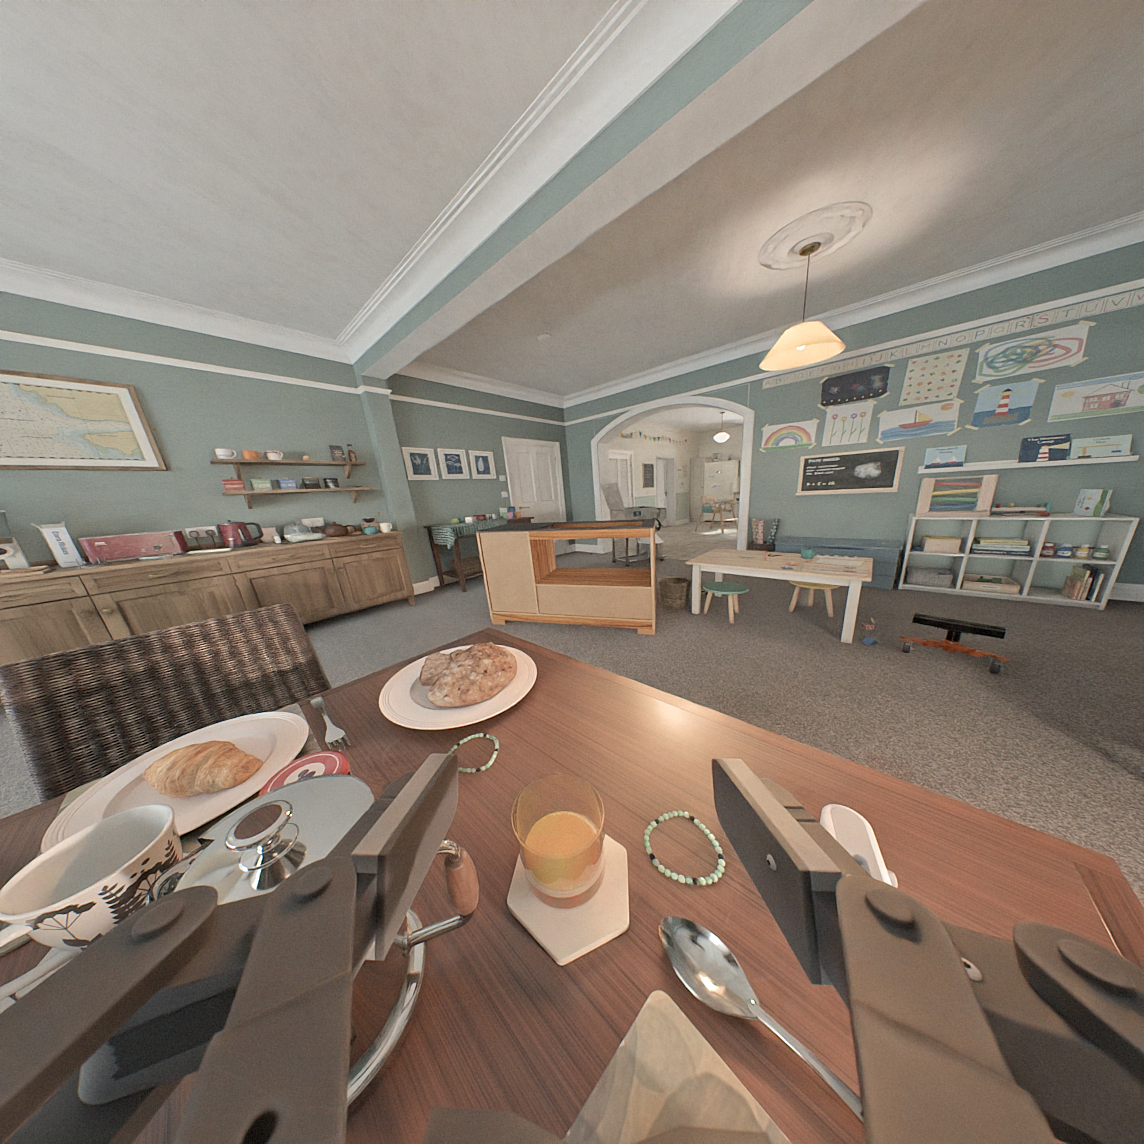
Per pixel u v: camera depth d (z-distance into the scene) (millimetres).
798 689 1497
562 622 2308
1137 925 249
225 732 508
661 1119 182
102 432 2002
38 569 1632
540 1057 206
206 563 2028
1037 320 2173
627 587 2092
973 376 2398
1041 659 1613
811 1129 178
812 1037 208
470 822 359
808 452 3129
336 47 968
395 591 2882
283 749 463
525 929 268
